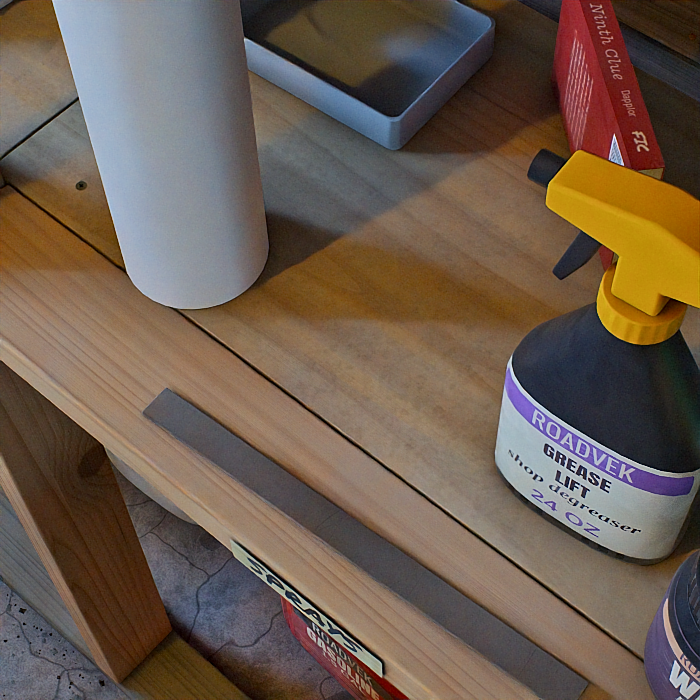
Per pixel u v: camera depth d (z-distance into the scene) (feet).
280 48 3.132
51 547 4.064
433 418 2.591
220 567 5.511
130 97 2.220
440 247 2.816
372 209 2.876
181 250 2.570
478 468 2.529
